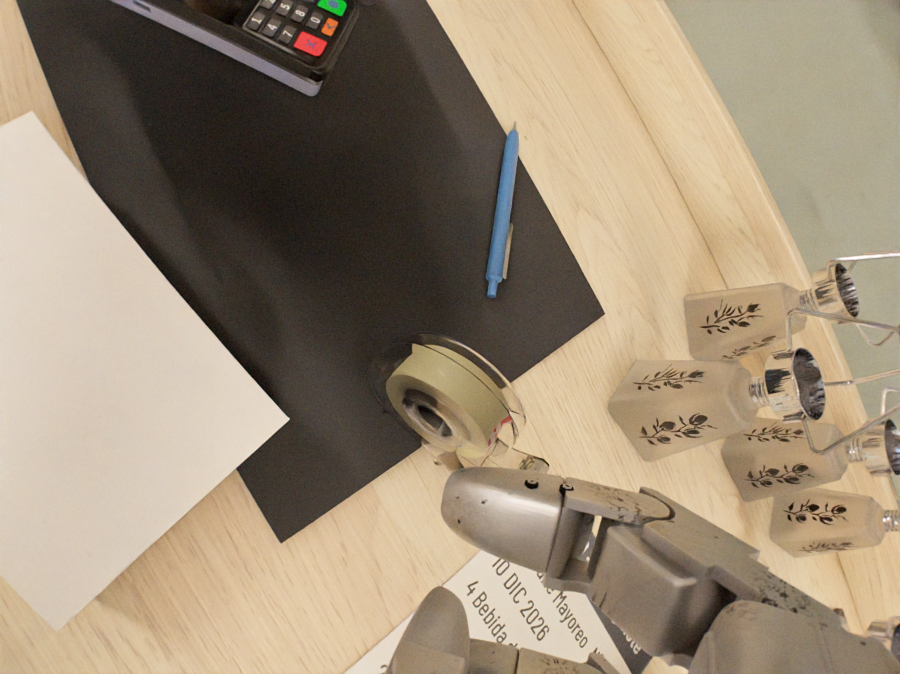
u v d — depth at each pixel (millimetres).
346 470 233
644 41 414
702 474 367
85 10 220
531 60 390
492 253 301
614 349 350
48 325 148
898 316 356
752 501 393
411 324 270
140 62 229
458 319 285
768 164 394
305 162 262
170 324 166
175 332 166
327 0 271
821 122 349
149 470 153
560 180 367
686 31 399
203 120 239
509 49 380
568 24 434
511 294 310
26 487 135
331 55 263
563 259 341
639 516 114
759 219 402
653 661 300
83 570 137
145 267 166
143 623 179
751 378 274
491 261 299
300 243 250
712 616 101
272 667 198
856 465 408
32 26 205
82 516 140
